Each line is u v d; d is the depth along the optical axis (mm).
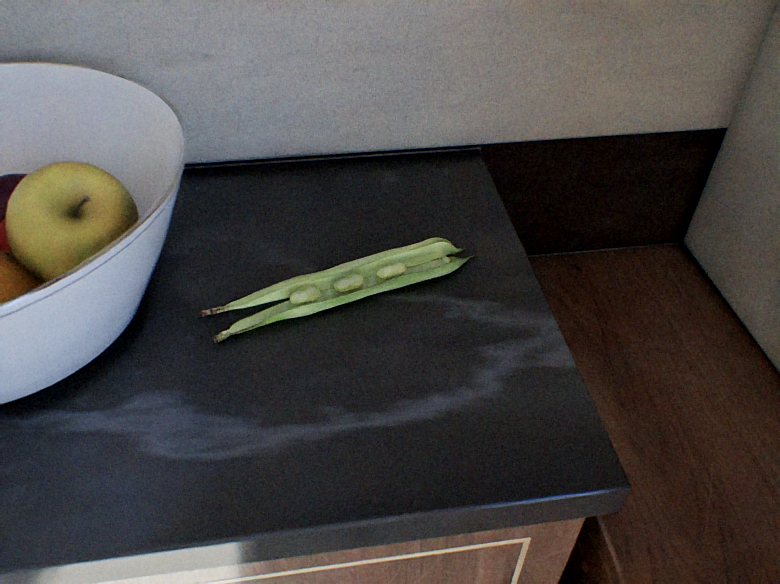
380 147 621
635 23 574
